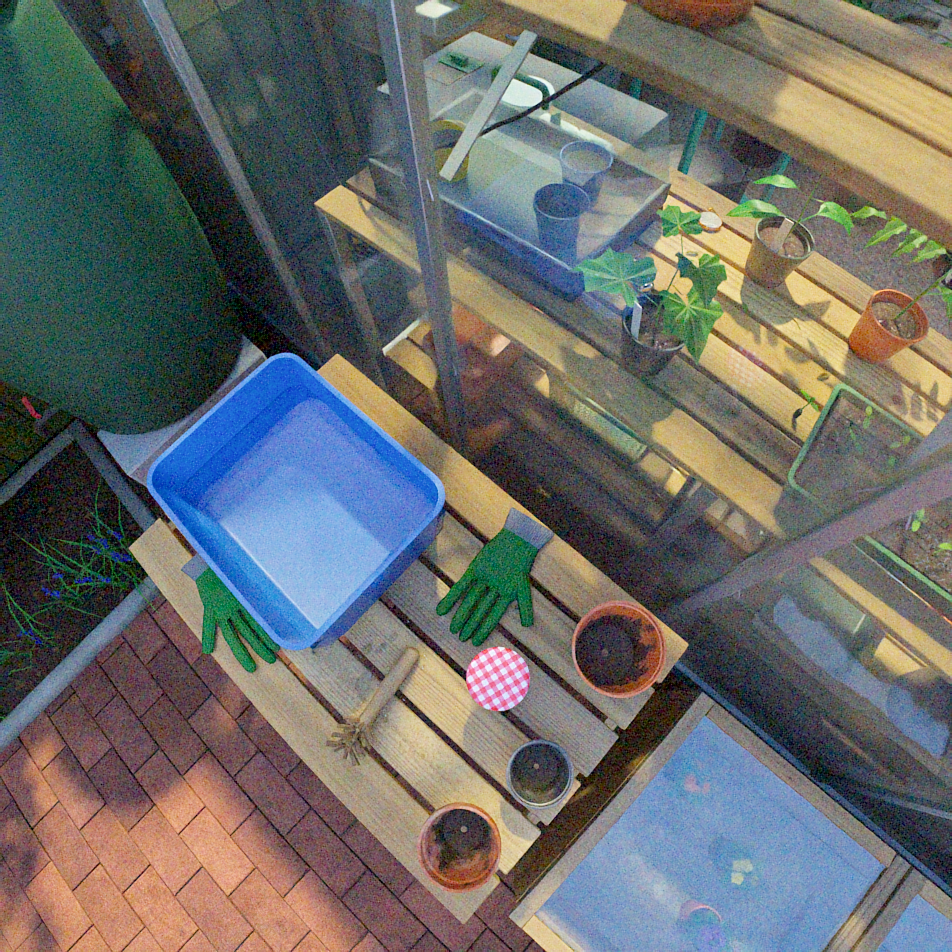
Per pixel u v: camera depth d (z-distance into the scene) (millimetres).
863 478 683
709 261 574
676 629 1423
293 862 1209
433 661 815
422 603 849
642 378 801
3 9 572
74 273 780
